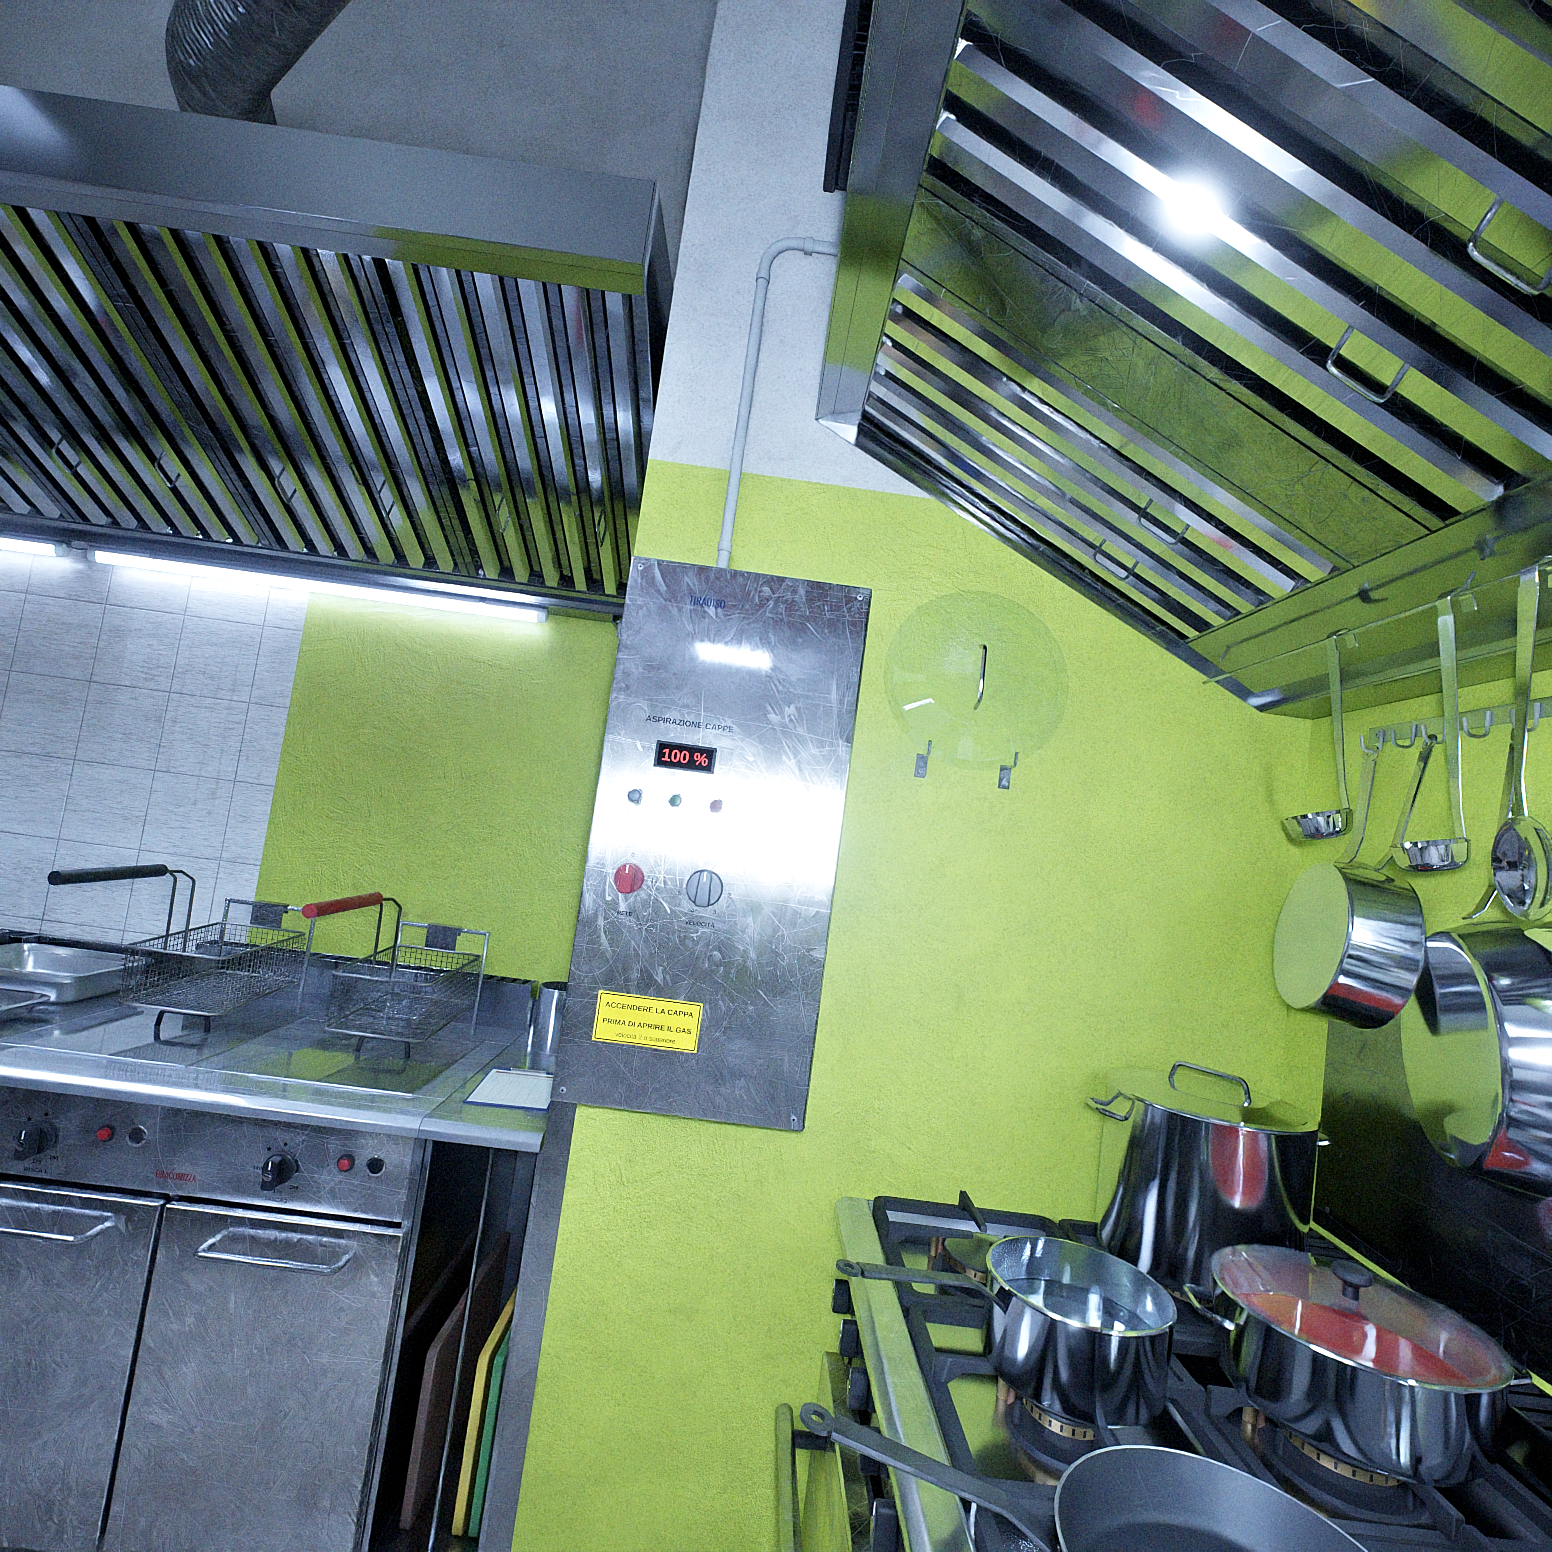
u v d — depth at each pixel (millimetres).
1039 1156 1340
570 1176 1317
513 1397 1289
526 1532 1276
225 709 2110
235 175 1289
